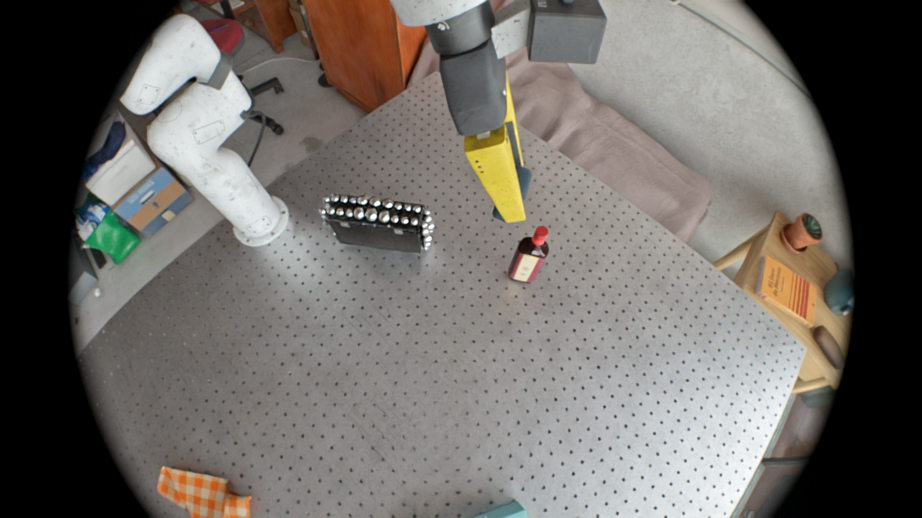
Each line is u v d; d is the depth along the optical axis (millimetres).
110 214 1343
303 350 623
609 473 554
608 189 786
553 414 591
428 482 544
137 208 1400
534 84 1194
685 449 568
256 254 697
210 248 700
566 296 678
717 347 643
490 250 714
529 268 620
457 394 601
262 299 659
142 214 1438
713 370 625
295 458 550
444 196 765
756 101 917
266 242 702
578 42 201
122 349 610
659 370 624
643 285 692
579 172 802
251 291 665
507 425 583
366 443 565
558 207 761
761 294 864
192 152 466
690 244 1498
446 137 834
